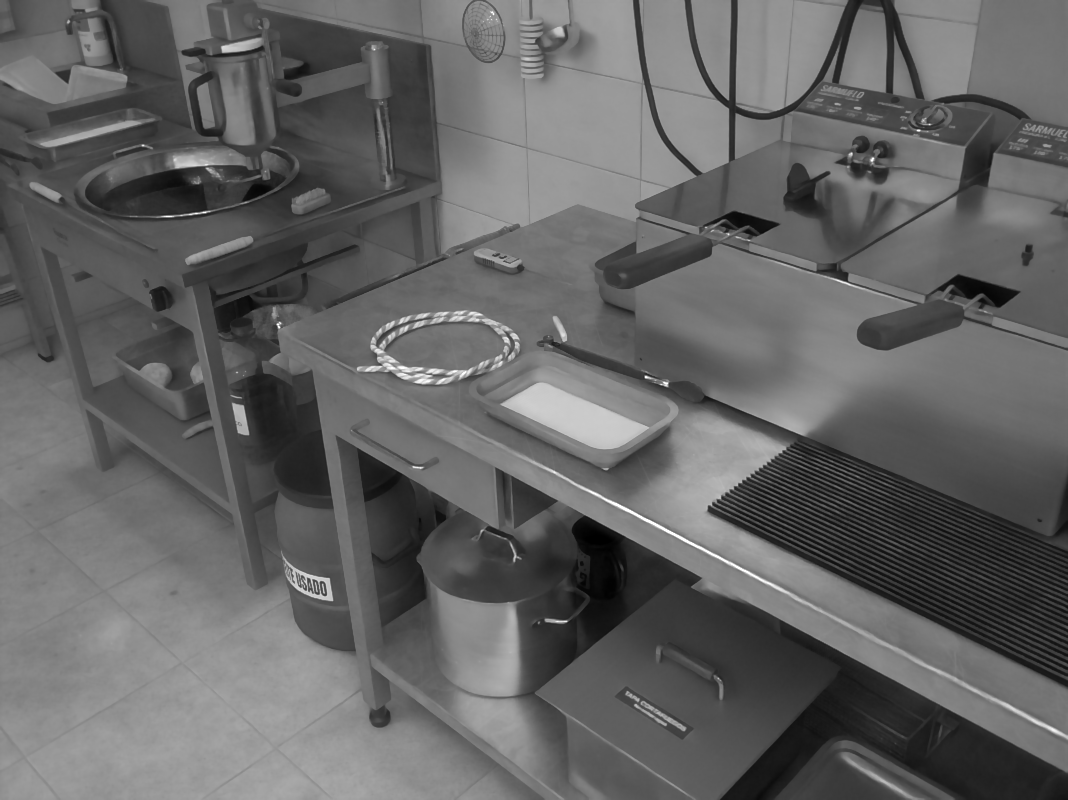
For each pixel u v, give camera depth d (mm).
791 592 1187
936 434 1280
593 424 1479
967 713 1077
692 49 1843
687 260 1294
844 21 1651
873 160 1553
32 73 3184
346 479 1884
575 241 2018
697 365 1502
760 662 1763
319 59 2645
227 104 2123
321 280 3062
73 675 2342
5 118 3133
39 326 3488
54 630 2464
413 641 2107
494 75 2273
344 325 1760
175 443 2676
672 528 1287
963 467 1272
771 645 1795
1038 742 1031
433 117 2443
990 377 1204
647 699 1703
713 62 1890
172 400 2711
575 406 1520
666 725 1658
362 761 2120
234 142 2160
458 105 2386
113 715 2242
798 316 1352
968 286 1530
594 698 1709
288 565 2303
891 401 1306
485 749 1904
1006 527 1261
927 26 1609
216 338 2244
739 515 1294
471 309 1794
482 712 1949
